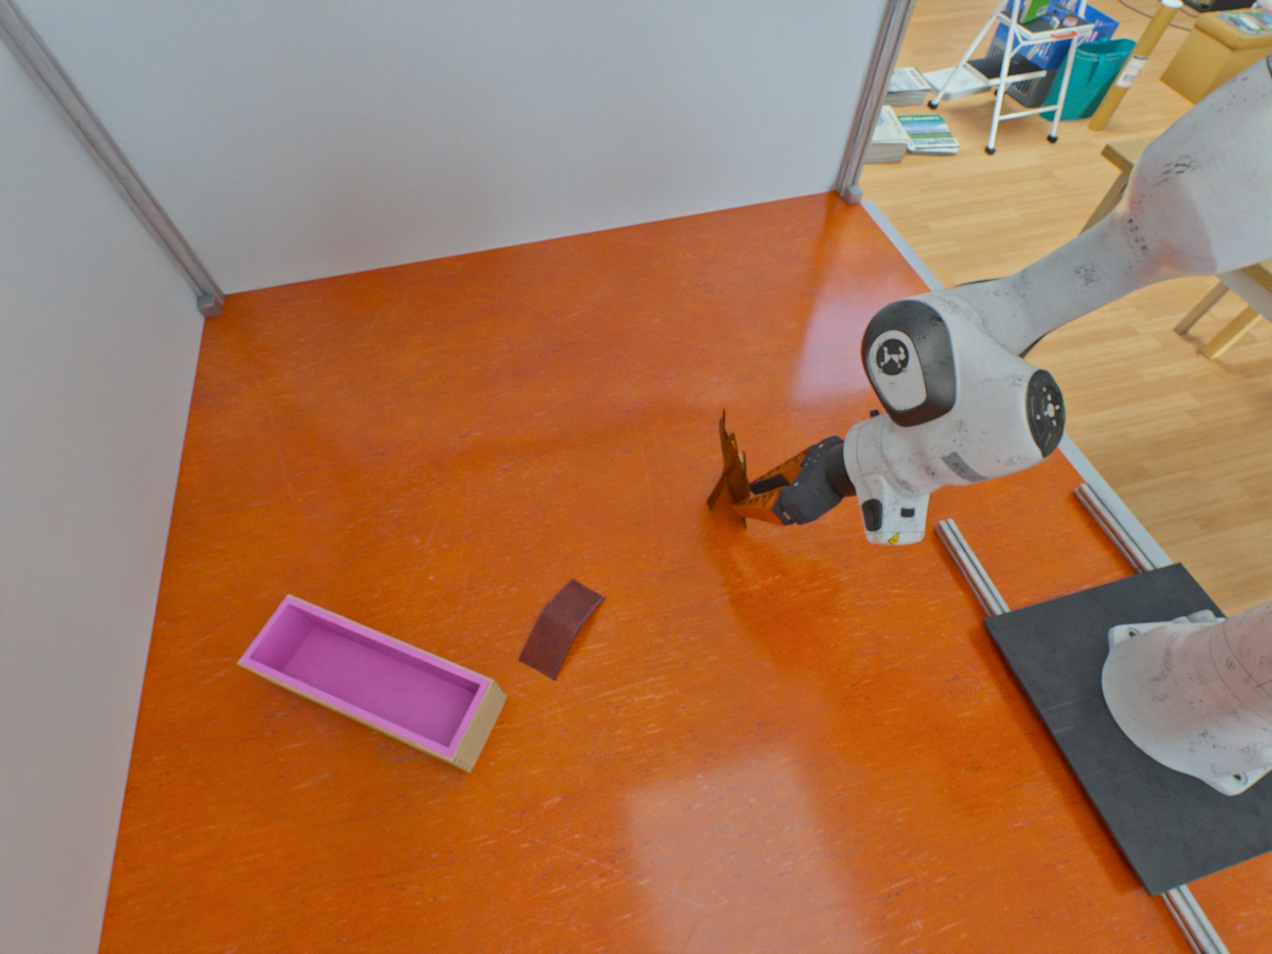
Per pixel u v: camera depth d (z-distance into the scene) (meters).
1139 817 0.641
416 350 1.056
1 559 0.597
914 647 0.768
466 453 0.935
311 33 0.859
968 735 0.711
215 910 0.622
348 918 0.618
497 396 0.998
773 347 1.057
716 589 0.812
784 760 0.697
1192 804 0.648
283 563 0.835
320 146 0.978
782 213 1.270
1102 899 0.624
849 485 0.638
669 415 0.975
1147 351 2.087
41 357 0.705
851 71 1.112
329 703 0.655
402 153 1.020
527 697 0.736
